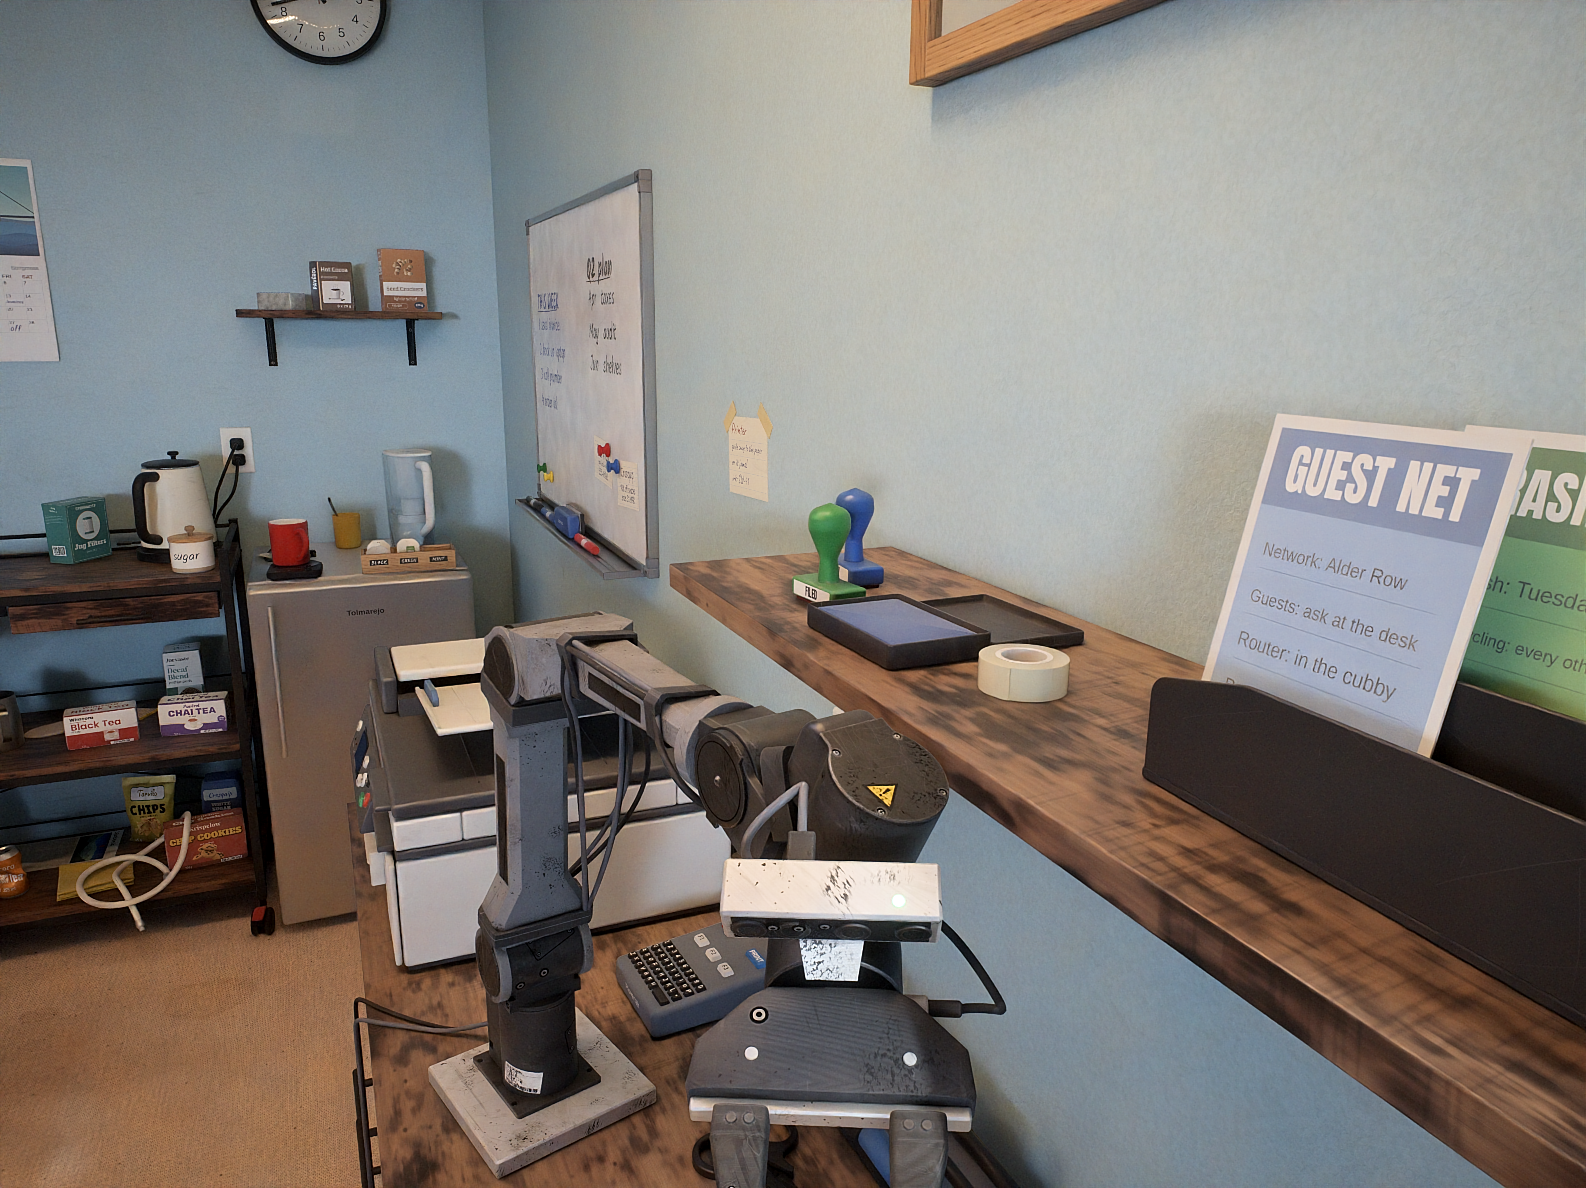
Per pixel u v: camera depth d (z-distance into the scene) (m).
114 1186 1.817
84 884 2.480
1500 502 0.370
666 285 1.561
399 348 2.837
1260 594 0.458
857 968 0.467
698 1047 0.465
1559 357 0.458
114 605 2.307
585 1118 0.907
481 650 1.436
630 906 1.212
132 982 2.377
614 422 1.838
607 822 0.926
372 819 1.210
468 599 2.527
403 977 1.128
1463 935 0.347
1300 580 0.440
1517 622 0.386
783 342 1.197
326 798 2.500
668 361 1.582
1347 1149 0.592
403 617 2.478
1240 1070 0.660
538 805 0.867
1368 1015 0.321
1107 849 0.422
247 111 2.591
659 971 1.082
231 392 2.707
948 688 0.608
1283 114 0.573
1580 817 0.341
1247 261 0.603
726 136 1.300
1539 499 0.384
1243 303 0.608
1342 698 0.415
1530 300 0.466
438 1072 0.961
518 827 0.864
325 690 2.447
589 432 2.010
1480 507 0.376
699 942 1.124
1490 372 0.485
